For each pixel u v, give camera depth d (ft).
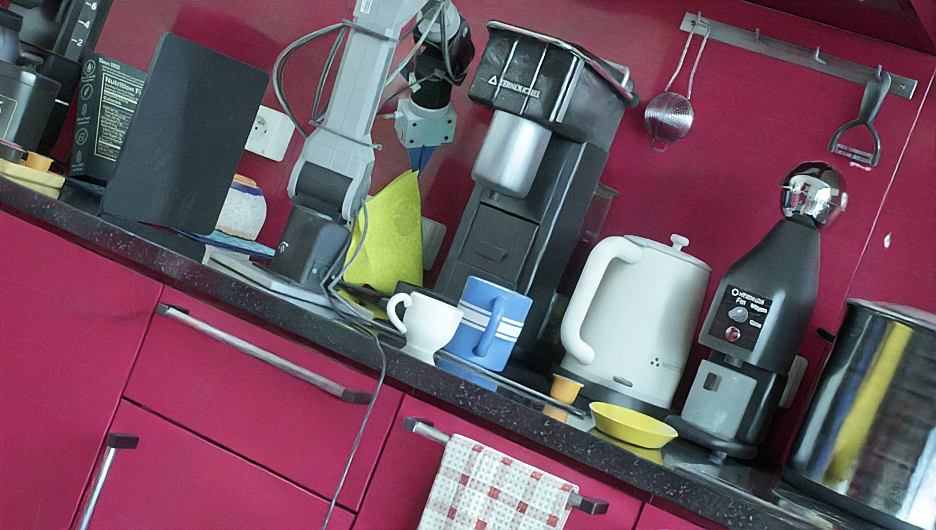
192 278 5.835
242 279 5.817
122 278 6.046
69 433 6.052
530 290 6.746
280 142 7.975
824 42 6.964
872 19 6.527
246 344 5.623
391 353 5.455
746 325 6.080
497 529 5.115
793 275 6.138
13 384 6.194
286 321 5.645
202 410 5.818
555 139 6.787
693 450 5.960
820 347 6.795
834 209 6.254
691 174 7.136
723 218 7.048
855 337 5.851
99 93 7.713
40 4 7.662
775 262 6.177
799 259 6.209
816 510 5.347
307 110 8.020
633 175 7.250
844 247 6.809
